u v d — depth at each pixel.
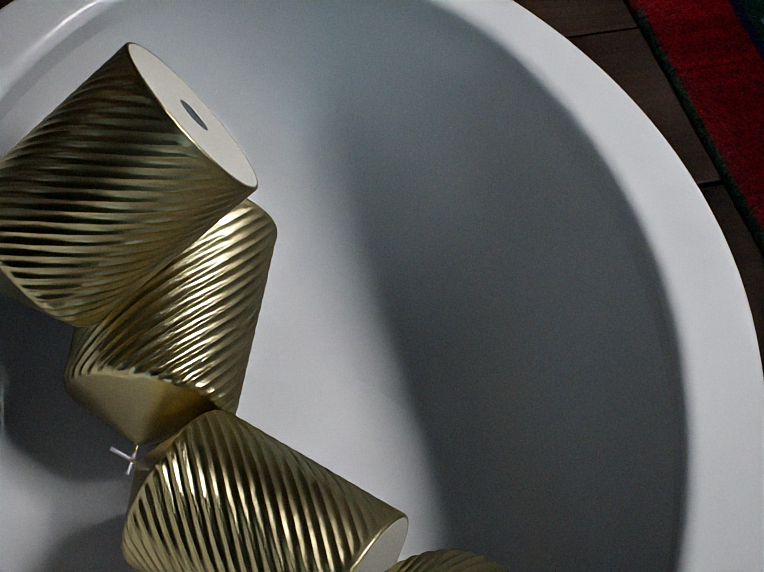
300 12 0.770
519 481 0.745
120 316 0.693
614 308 0.711
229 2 0.761
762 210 1.232
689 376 0.648
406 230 0.795
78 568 0.705
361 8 0.765
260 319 0.784
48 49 0.709
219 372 0.698
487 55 0.747
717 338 0.659
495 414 0.762
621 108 0.723
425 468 0.752
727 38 1.330
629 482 0.685
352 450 0.753
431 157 0.787
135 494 0.664
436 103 0.777
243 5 0.764
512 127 0.752
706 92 1.294
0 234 0.647
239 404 0.760
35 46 0.705
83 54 0.733
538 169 0.746
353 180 0.799
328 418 0.761
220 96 0.787
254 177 0.679
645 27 1.332
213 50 0.775
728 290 0.673
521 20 0.746
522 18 0.747
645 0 1.344
